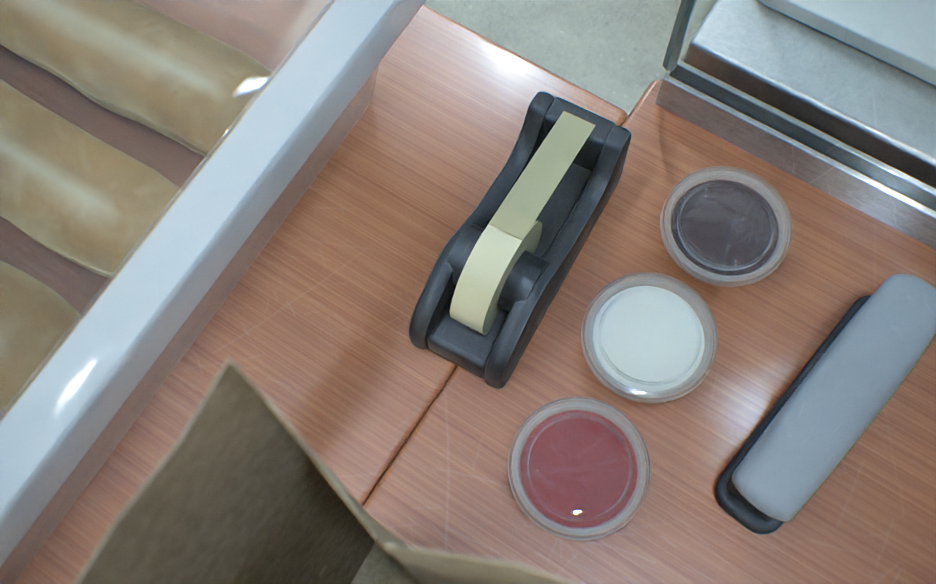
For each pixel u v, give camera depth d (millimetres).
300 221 548
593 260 535
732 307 522
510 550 476
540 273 474
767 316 520
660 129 566
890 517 478
